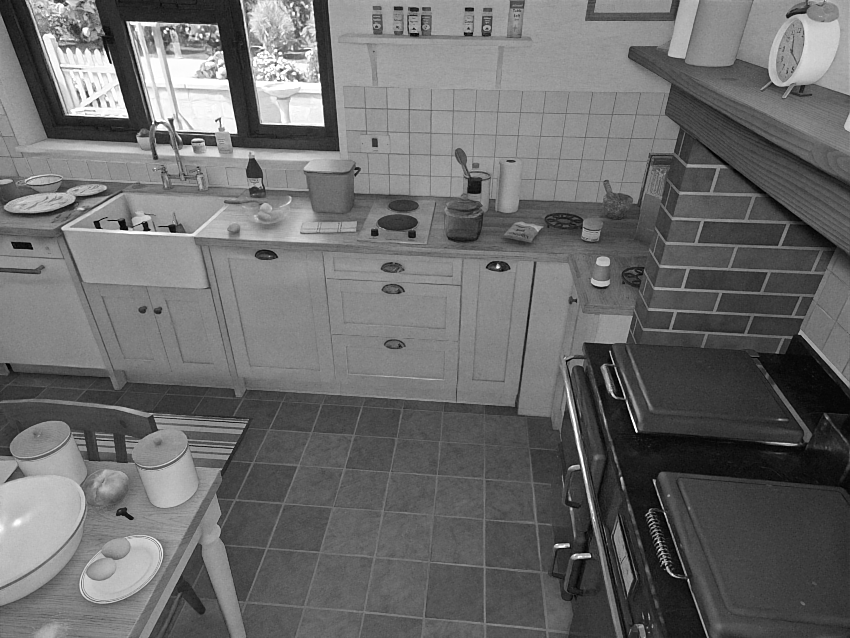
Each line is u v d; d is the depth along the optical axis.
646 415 1.396
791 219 1.534
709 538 1.083
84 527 1.284
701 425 1.376
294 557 2.060
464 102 2.523
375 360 2.637
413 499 2.288
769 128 0.776
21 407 1.478
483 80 2.475
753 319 1.705
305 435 2.598
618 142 2.557
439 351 2.575
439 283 2.375
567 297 2.359
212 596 1.934
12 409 1.481
